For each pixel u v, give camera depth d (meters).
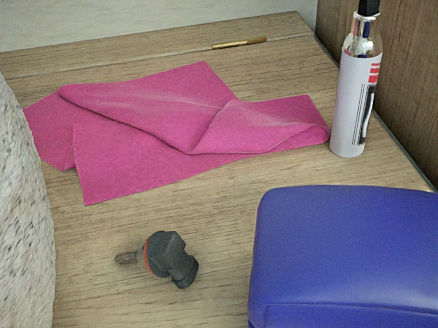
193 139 0.434
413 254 0.226
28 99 0.521
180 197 0.391
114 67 0.563
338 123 0.397
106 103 0.482
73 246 0.358
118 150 0.433
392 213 0.245
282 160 0.417
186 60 0.565
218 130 0.419
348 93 0.373
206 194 0.391
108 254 0.350
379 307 0.218
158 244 0.314
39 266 0.212
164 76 0.537
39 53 0.603
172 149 0.437
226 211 0.375
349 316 0.225
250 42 0.585
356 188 0.267
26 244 0.194
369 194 0.259
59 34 0.616
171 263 0.307
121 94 0.500
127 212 0.382
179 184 0.403
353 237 0.236
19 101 0.520
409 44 0.439
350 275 0.223
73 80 0.546
